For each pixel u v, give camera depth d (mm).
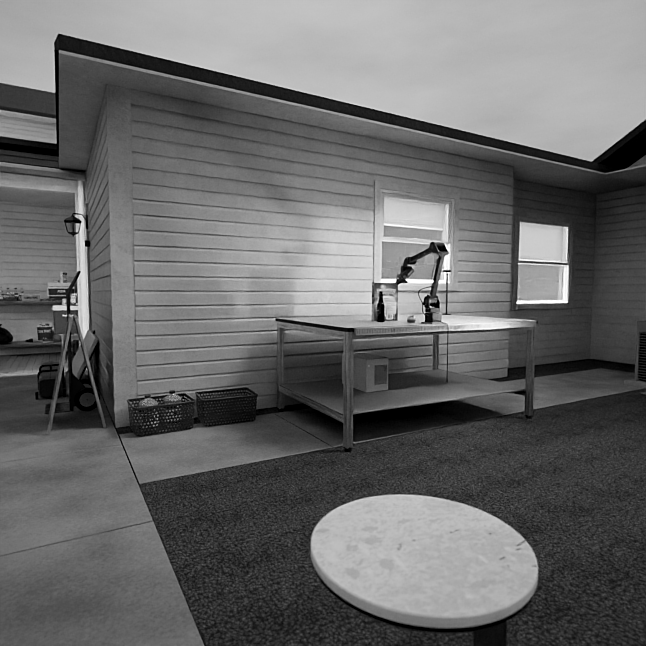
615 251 6882
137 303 3548
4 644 1364
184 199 3677
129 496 2349
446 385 3983
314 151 4225
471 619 663
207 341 3833
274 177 4044
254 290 4008
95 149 4411
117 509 2209
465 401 4408
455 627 661
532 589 730
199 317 3787
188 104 3654
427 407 4175
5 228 7400
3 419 3747
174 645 1362
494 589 720
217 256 3835
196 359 3795
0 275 7400
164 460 2850
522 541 860
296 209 4164
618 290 6861
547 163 5414
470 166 5188
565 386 5124
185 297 3725
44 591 1605
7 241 7424
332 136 4304
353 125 4195
